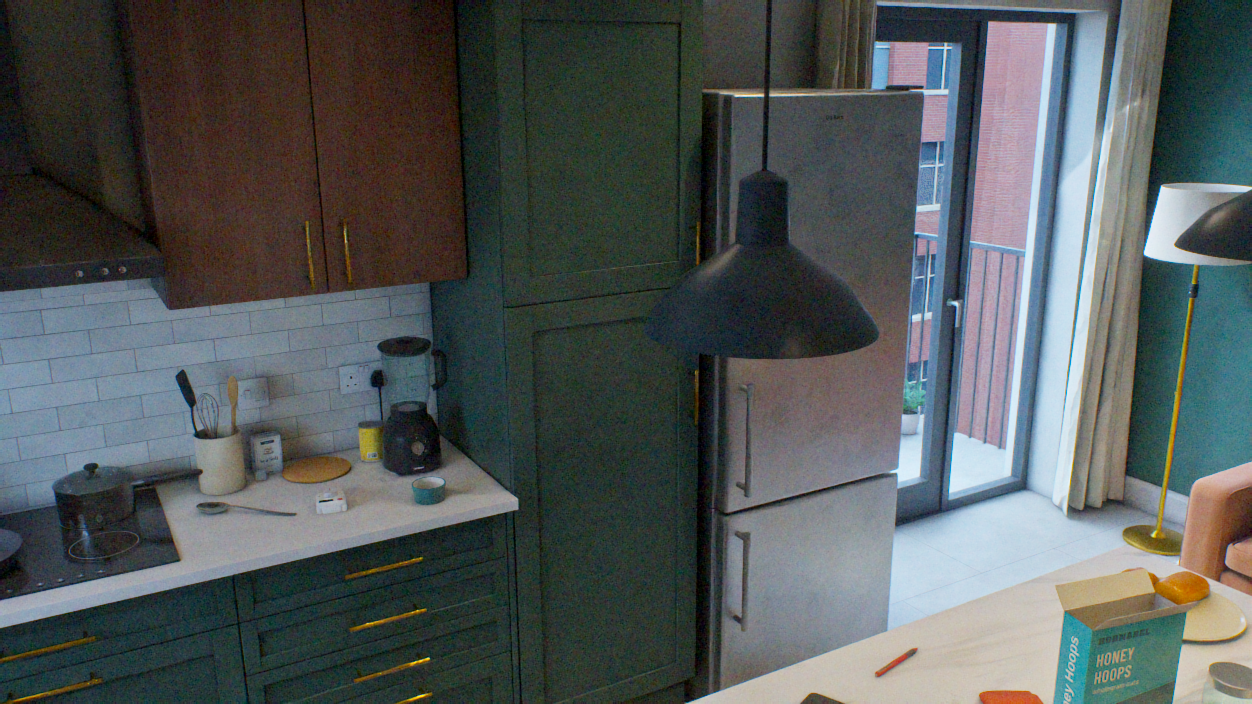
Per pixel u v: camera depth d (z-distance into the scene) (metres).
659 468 2.994
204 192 2.416
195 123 2.372
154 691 2.396
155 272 2.274
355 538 2.511
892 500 3.365
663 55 2.686
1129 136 4.365
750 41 3.490
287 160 2.494
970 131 4.352
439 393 3.179
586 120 2.618
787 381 3.013
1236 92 4.204
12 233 2.194
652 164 2.746
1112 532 4.603
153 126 2.330
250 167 2.455
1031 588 2.230
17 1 2.429
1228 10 4.185
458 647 2.789
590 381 2.805
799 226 2.901
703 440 3.056
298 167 2.510
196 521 2.595
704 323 1.045
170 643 2.381
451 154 2.698
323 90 2.498
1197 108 4.352
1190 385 4.554
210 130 2.392
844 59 3.482
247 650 2.480
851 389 3.153
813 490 3.173
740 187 1.092
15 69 2.261
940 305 4.521
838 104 2.870
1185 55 4.365
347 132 2.550
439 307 3.064
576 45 2.556
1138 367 4.761
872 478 3.304
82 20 2.503
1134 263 4.572
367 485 2.817
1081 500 4.796
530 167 2.570
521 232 2.590
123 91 2.583
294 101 2.470
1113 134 4.359
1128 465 4.879
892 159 3.020
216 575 2.358
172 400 2.806
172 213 2.392
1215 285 4.393
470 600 2.772
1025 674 1.910
